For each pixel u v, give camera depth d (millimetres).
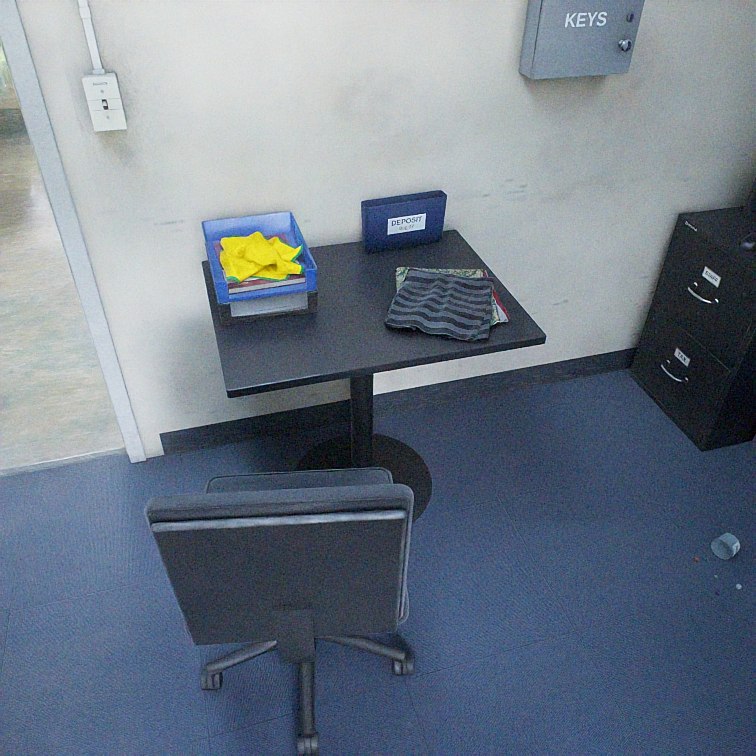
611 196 2273
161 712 1687
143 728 1656
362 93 1826
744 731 1675
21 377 2712
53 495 2233
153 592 1954
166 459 2370
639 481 2326
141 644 1828
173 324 2084
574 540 2125
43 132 1647
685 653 1834
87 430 2478
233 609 1224
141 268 1944
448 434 2494
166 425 2312
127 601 1929
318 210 1995
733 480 2337
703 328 2326
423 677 1769
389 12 1722
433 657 1813
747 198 2455
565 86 1985
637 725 1682
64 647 1817
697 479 2338
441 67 1845
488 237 2229
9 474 2300
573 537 2134
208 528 1048
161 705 1701
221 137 1788
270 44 1687
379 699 1722
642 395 2689
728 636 1875
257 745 1630
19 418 2523
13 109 5319
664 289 2486
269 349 1637
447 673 1779
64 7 1518
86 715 1678
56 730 1649
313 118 1828
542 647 1841
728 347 2229
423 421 2547
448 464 2374
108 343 2045
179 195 1849
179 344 2134
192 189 1849
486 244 2244
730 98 2175
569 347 2656
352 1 1682
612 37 1839
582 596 1967
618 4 1788
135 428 2267
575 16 1774
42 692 1721
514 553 2082
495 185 2118
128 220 1850
